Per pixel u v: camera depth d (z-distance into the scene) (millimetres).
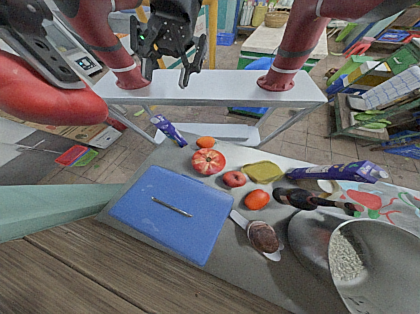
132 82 523
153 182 235
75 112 101
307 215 235
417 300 161
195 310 155
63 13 298
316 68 2135
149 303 146
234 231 253
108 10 319
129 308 136
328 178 208
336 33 3091
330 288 153
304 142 1275
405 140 1086
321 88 1803
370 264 214
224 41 2848
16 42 65
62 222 243
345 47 2604
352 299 179
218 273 220
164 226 195
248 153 356
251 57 779
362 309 165
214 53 1094
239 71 613
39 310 113
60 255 169
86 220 261
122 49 424
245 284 212
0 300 111
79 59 1818
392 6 203
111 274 166
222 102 514
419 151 1048
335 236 241
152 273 187
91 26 327
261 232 203
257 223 227
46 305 118
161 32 165
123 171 1124
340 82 1555
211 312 159
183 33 166
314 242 181
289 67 429
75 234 214
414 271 174
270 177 285
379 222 176
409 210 243
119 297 143
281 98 489
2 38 63
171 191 225
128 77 501
